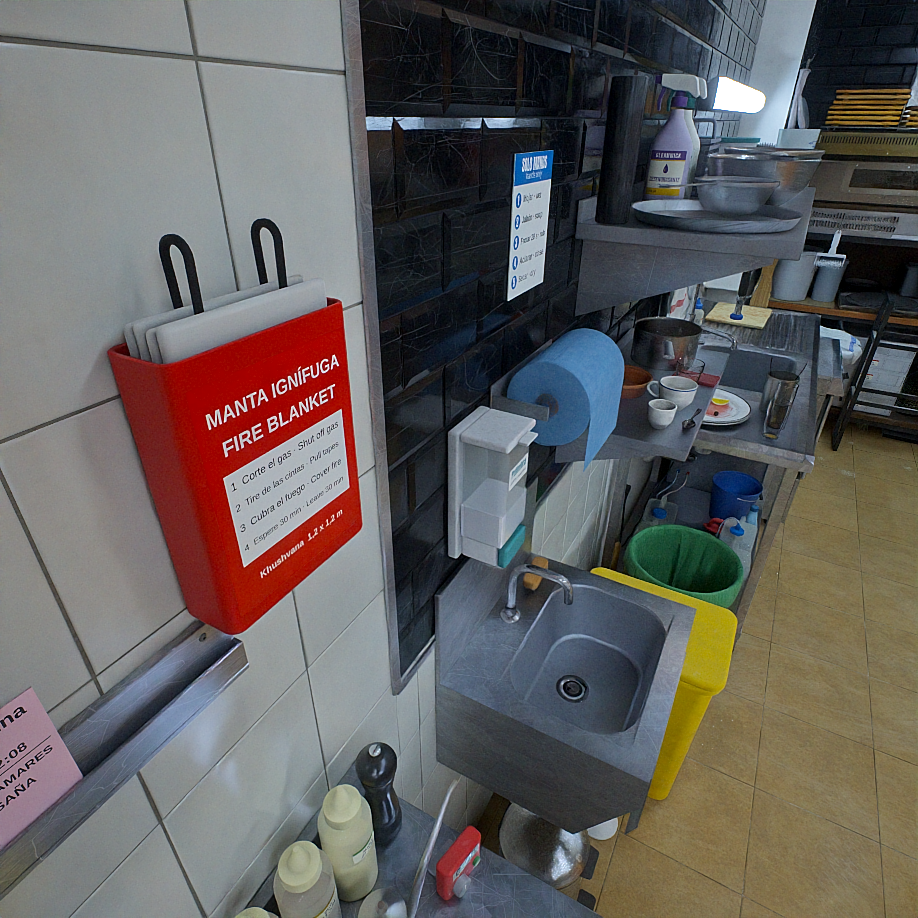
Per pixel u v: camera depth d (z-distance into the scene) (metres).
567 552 1.853
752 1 2.302
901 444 3.763
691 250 1.109
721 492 2.714
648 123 1.420
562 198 1.044
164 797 0.544
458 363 0.850
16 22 0.304
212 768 0.596
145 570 0.461
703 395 1.458
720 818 1.735
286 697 0.678
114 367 0.382
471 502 0.918
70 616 0.415
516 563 1.332
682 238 1.055
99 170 0.357
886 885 1.587
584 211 1.129
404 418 0.754
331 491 0.540
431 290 0.734
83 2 0.328
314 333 0.467
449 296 0.780
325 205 0.533
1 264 0.325
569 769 1.014
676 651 1.161
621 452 1.337
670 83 1.275
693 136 1.379
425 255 0.701
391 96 0.573
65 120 0.335
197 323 0.381
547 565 1.340
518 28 0.767
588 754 0.971
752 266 1.072
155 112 0.378
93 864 0.490
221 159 0.428
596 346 1.030
